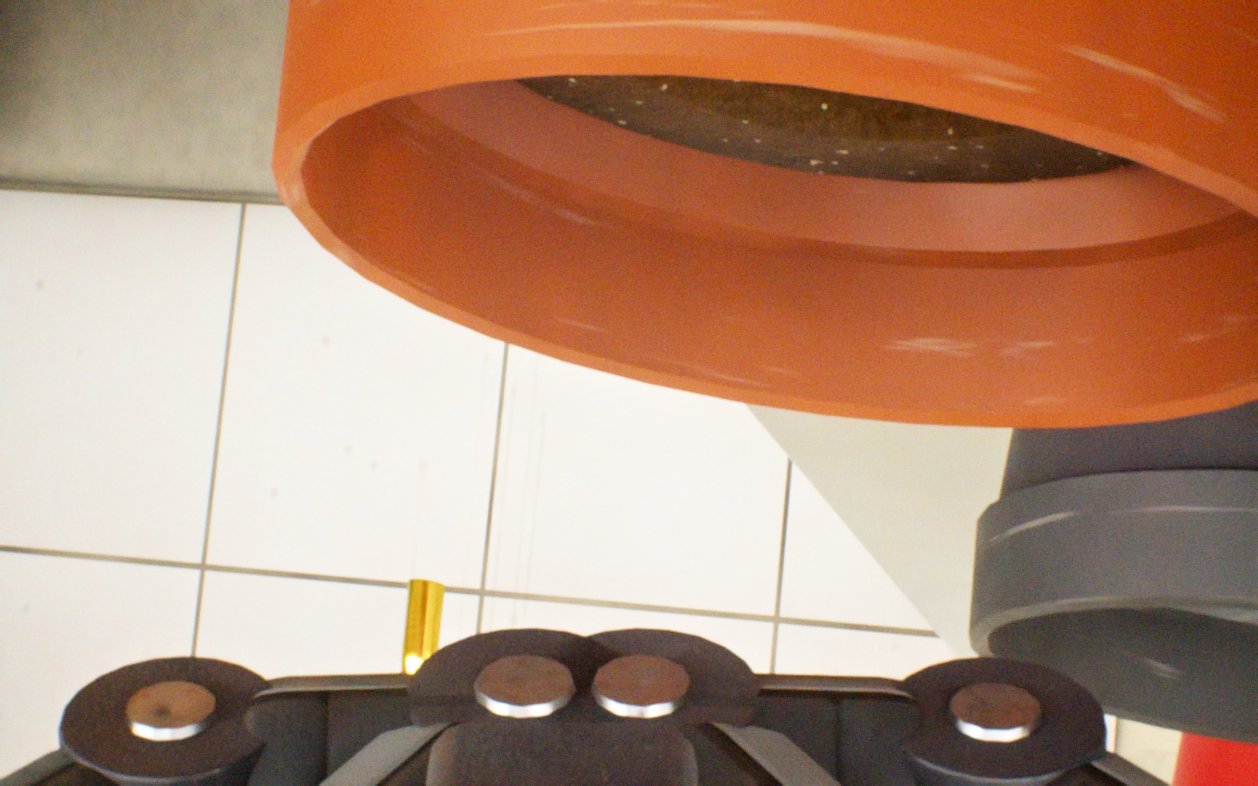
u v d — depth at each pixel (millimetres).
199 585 2201
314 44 327
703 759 227
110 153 2242
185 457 2221
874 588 2072
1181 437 487
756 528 2101
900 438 905
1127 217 386
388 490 2175
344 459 2188
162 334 2242
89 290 2263
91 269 2265
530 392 2160
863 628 2070
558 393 2154
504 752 171
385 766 227
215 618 2194
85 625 2219
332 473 2189
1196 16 304
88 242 2270
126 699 237
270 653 2178
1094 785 228
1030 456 515
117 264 2260
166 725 233
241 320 2227
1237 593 474
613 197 399
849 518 1008
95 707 236
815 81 294
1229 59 306
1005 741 232
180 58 2240
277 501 2196
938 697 237
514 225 394
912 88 293
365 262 373
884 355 403
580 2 299
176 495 2217
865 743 232
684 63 295
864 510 995
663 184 401
